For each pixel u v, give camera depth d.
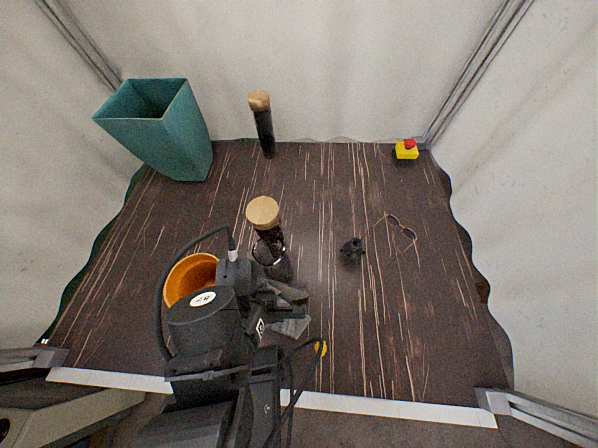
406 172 0.736
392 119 0.744
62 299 0.914
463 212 0.605
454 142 0.667
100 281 0.592
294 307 0.302
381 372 0.461
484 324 0.497
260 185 0.737
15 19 0.455
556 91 0.384
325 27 0.521
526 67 0.458
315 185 0.726
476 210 0.567
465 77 0.557
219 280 0.245
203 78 0.656
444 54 0.563
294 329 0.488
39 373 1.017
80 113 0.596
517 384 0.434
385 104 0.689
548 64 0.420
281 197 0.708
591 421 0.284
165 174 0.715
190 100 0.596
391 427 0.960
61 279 0.576
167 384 0.470
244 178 0.757
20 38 0.468
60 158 0.546
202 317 0.163
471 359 0.465
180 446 0.126
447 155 0.703
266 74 0.623
